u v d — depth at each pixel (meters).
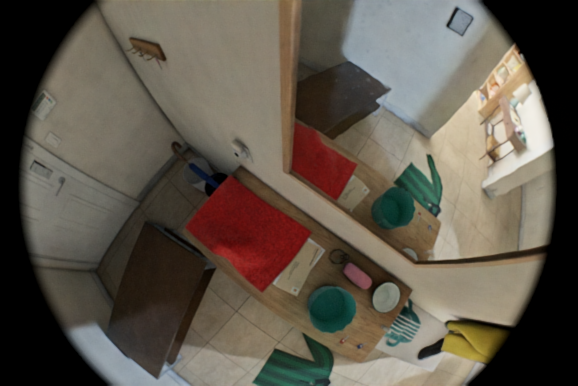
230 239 0.774
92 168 0.996
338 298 0.734
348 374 1.130
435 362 0.769
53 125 0.549
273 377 1.130
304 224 0.854
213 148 1.101
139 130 1.255
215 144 0.978
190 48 0.349
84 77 0.602
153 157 1.558
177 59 0.434
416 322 0.856
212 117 0.655
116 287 1.339
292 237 0.829
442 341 0.810
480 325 0.416
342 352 0.636
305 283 0.761
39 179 0.559
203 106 0.622
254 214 0.863
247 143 0.636
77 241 1.046
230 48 0.283
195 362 1.146
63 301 0.672
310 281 0.764
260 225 0.846
